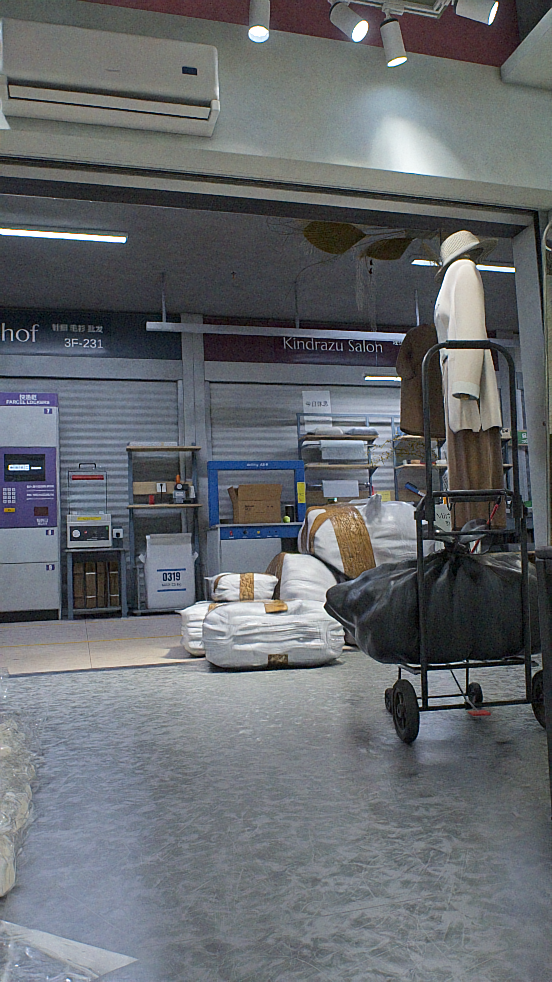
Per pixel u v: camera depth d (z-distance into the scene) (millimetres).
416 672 1749
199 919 909
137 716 2152
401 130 3258
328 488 7225
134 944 852
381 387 7783
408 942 833
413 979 758
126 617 6155
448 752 1628
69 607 6055
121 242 5561
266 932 870
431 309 7403
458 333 3074
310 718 2036
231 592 3478
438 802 1304
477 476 3144
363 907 923
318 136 3144
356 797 1352
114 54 2727
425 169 3272
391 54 3054
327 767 1554
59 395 6853
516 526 1766
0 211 4979
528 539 8025
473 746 1669
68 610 6050
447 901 928
